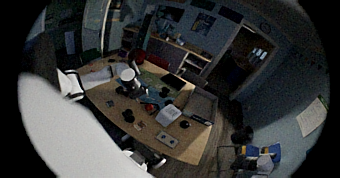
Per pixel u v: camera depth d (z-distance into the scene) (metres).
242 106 2.280
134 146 0.825
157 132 0.580
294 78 0.791
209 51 2.114
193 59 2.253
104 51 2.138
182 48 1.819
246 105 2.121
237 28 1.475
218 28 1.688
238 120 1.962
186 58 2.141
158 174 0.713
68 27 1.271
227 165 0.955
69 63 1.446
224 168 0.902
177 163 0.916
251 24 1.241
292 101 0.712
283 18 0.484
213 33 1.812
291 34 0.648
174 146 0.517
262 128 1.118
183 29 2.033
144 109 0.690
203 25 1.775
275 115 0.987
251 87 2.077
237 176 0.659
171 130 0.625
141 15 2.135
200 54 1.843
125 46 2.738
